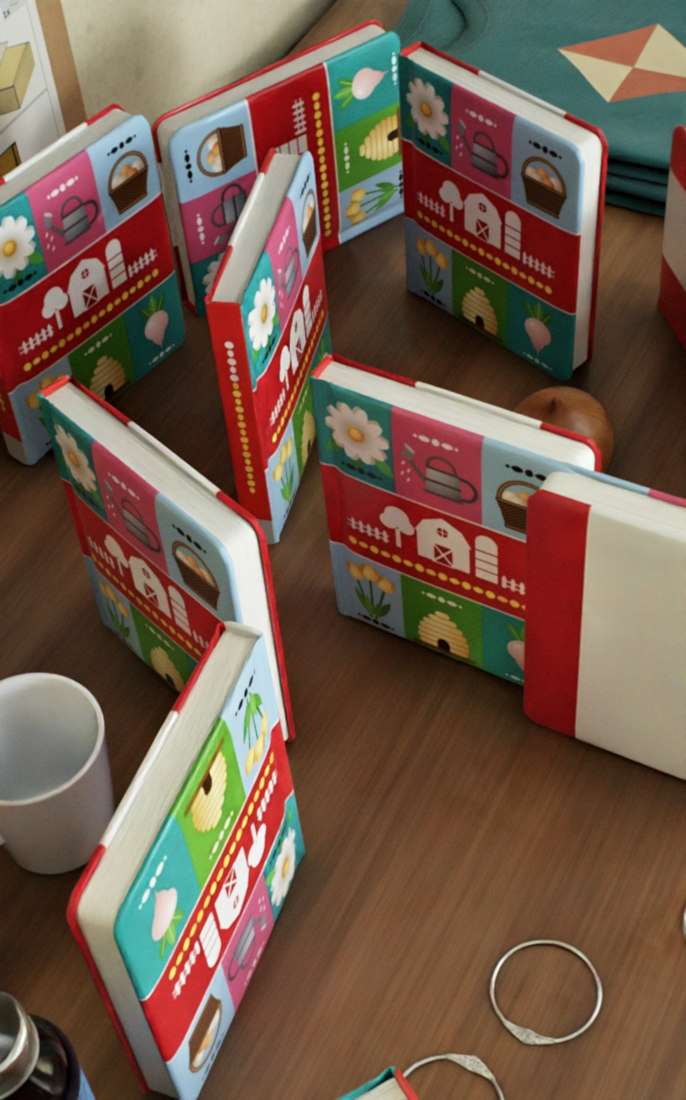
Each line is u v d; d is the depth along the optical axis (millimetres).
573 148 1024
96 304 1131
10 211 1028
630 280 1245
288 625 1047
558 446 852
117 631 1038
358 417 894
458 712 992
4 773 950
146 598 950
